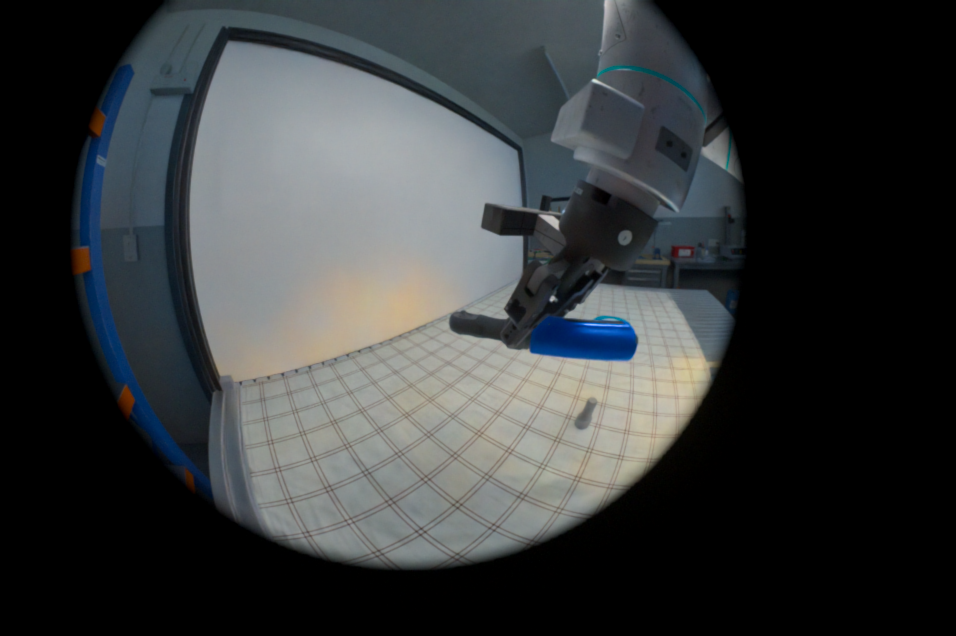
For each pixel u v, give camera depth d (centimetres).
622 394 22.4
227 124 34.0
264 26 75.8
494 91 188.3
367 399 35.9
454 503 13.0
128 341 36.8
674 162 5.7
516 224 17.2
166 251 59.3
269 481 13.1
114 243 37.9
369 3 86.0
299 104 44.5
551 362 41.4
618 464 8.7
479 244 94.8
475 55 137.4
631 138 6.9
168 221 60.1
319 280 49.4
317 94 47.3
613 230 10.0
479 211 94.9
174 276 61.5
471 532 7.7
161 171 55.7
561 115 13.5
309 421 28.0
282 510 8.7
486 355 50.0
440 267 77.6
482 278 97.1
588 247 11.5
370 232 58.9
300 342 45.4
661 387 17.1
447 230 80.0
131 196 44.0
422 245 71.6
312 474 16.8
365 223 57.8
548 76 147.8
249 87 35.8
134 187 45.8
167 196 59.1
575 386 30.7
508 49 124.3
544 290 12.0
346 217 54.2
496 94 193.4
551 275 11.9
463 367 46.0
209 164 32.5
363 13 94.1
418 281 70.5
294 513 8.9
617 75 7.0
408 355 53.1
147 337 46.4
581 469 12.0
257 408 27.9
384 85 60.9
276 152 42.2
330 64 48.6
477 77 167.7
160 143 53.2
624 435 13.3
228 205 35.9
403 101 66.1
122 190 40.5
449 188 80.9
